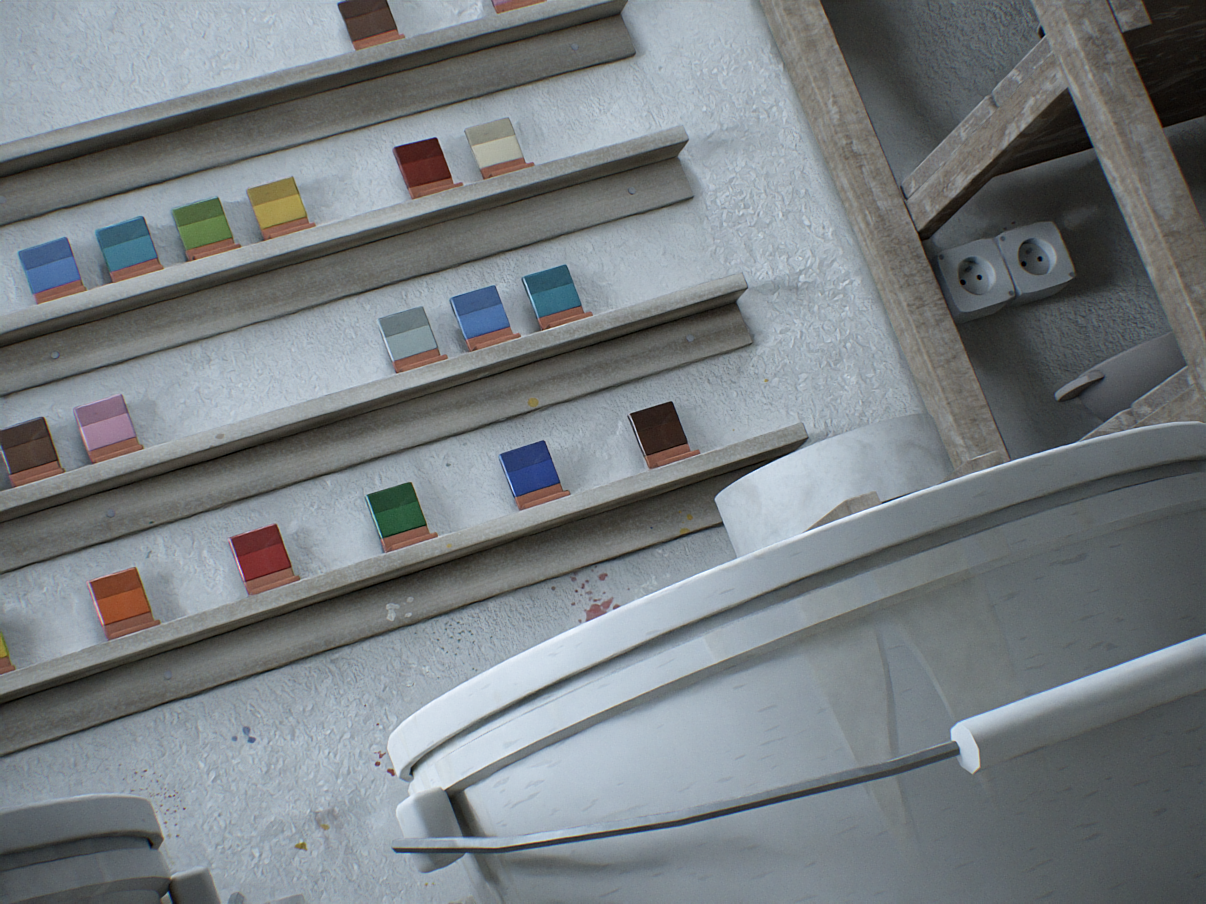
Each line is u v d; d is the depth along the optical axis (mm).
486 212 2996
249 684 2815
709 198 3067
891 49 3165
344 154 2985
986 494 825
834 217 3095
